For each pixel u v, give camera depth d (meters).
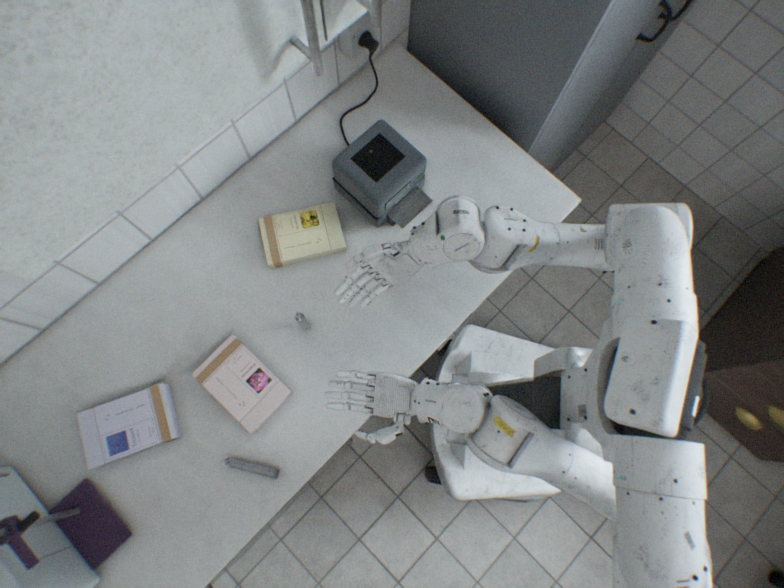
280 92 1.144
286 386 1.092
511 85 1.213
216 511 1.039
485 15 1.115
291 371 1.116
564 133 1.607
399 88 1.309
